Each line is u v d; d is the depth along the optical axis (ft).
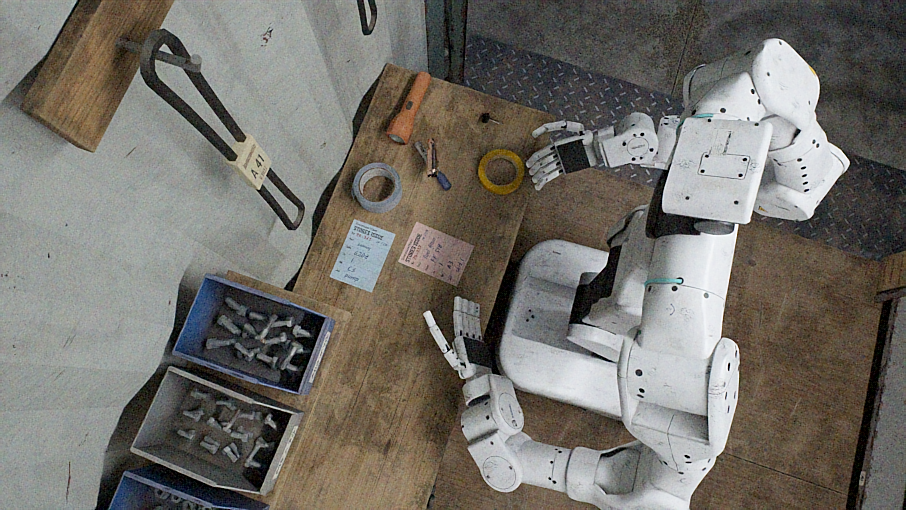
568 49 8.274
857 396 7.177
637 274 3.208
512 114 4.656
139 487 2.777
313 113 3.673
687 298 2.362
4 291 1.717
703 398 2.349
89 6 1.612
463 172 4.541
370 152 4.574
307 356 3.007
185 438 2.935
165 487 2.585
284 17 2.852
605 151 3.984
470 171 4.543
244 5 2.559
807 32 8.370
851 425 7.097
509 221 4.452
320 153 4.153
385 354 4.218
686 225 2.445
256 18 2.674
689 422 2.542
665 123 3.920
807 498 6.901
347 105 4.558
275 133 3.457
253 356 2.966
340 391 4.156
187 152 2.426
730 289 7.479
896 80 8.205
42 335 1.936
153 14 1.837
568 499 6.888
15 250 1.781
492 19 8.378
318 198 4.623
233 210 3.012
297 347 2.888
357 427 4.100
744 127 2.148
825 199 7.770
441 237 4.415
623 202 7.738
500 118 4.647
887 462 6.592
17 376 1.922
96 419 2.606
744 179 2.078
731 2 8.474
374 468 4.038
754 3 8.474
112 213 2.256
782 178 3.168
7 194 1.747
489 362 3.860
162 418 2.811
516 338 6.081
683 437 2.514
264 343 3.047
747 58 2.647
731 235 2.455
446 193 4.500
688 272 2.391
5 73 1.542
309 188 4.345
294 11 2.933
